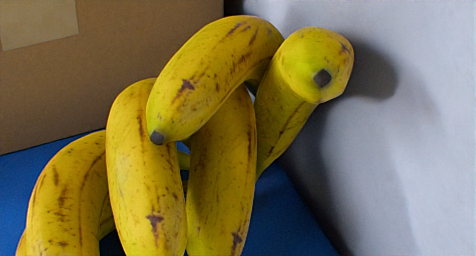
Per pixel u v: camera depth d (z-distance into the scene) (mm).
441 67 363
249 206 444
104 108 576
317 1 469
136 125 416
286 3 512
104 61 553
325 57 368
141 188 394
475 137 350
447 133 370
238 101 471
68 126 571
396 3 387
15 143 560
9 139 556
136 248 386
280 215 521
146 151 405
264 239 505
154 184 394
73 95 558
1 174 548
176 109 400
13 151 563
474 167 356
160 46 566
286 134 483
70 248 399
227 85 427
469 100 348
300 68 369
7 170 551
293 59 375
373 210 461
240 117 463
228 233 434
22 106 546
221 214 435
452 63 354
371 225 468
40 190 426
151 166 400
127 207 393
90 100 567
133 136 412
